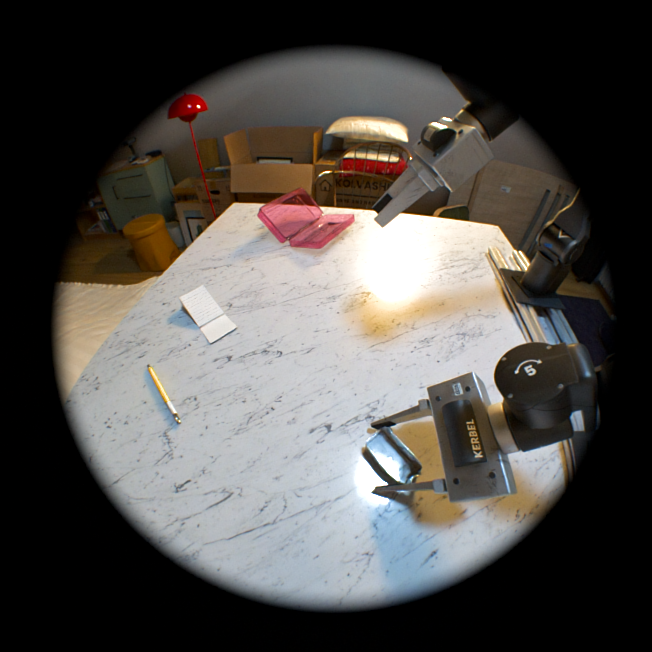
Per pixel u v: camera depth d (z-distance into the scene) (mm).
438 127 262
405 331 491
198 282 588
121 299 931
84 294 993
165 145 1983
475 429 234
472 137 229
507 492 192
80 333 695
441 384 290
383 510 292
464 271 633
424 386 411
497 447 218
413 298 558
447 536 269
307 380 416
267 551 259
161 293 561
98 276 2031
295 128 1701
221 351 453
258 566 247
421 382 416
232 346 461
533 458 327
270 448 342
